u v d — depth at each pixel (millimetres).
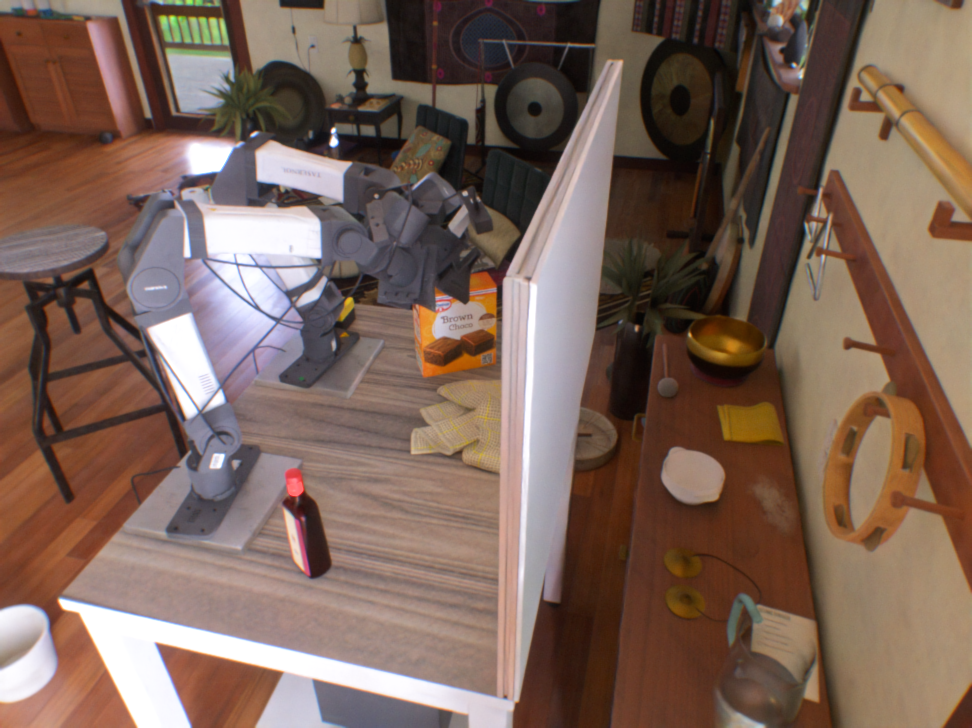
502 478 627
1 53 5581
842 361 1302
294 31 5151
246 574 972
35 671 1719
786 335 1839
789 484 1444
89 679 1778
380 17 4712
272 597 940
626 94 4818
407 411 1278
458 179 4156
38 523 2218
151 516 1042
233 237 884
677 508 1387
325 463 1161
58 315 3311
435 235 1209
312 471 1145
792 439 1604
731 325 1801
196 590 950
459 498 1093
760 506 1392
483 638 888
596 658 1822
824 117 1684
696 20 4063
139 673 1040
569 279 760
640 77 4737
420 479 1129
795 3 3031
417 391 1330
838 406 1285
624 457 2472
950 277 890
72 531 2189
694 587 1229
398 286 1099
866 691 967
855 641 1034
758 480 1454
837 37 1675
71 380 2868
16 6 5401
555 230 595
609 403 2675
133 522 1032
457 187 4178
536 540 777
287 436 1219
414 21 4909
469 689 831
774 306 1975
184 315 893
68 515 2245
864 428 991
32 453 2495
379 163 5026
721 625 1166
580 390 1252
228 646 924
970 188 775
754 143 3048
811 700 1059
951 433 789
